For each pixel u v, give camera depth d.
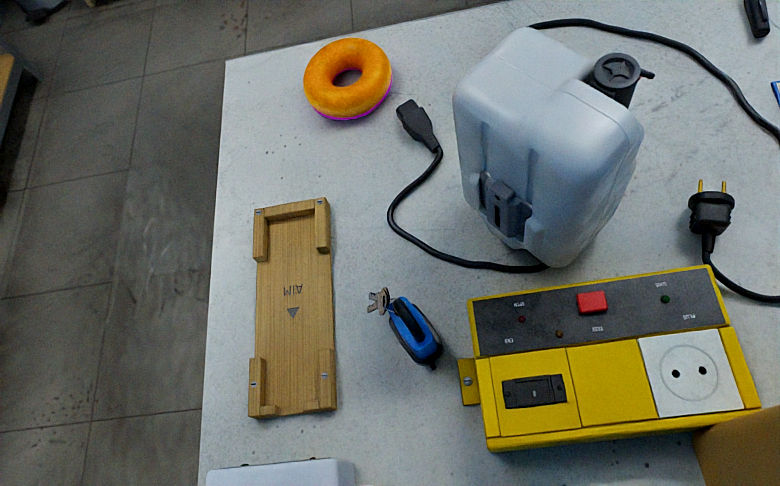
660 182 0.514
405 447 0.459
